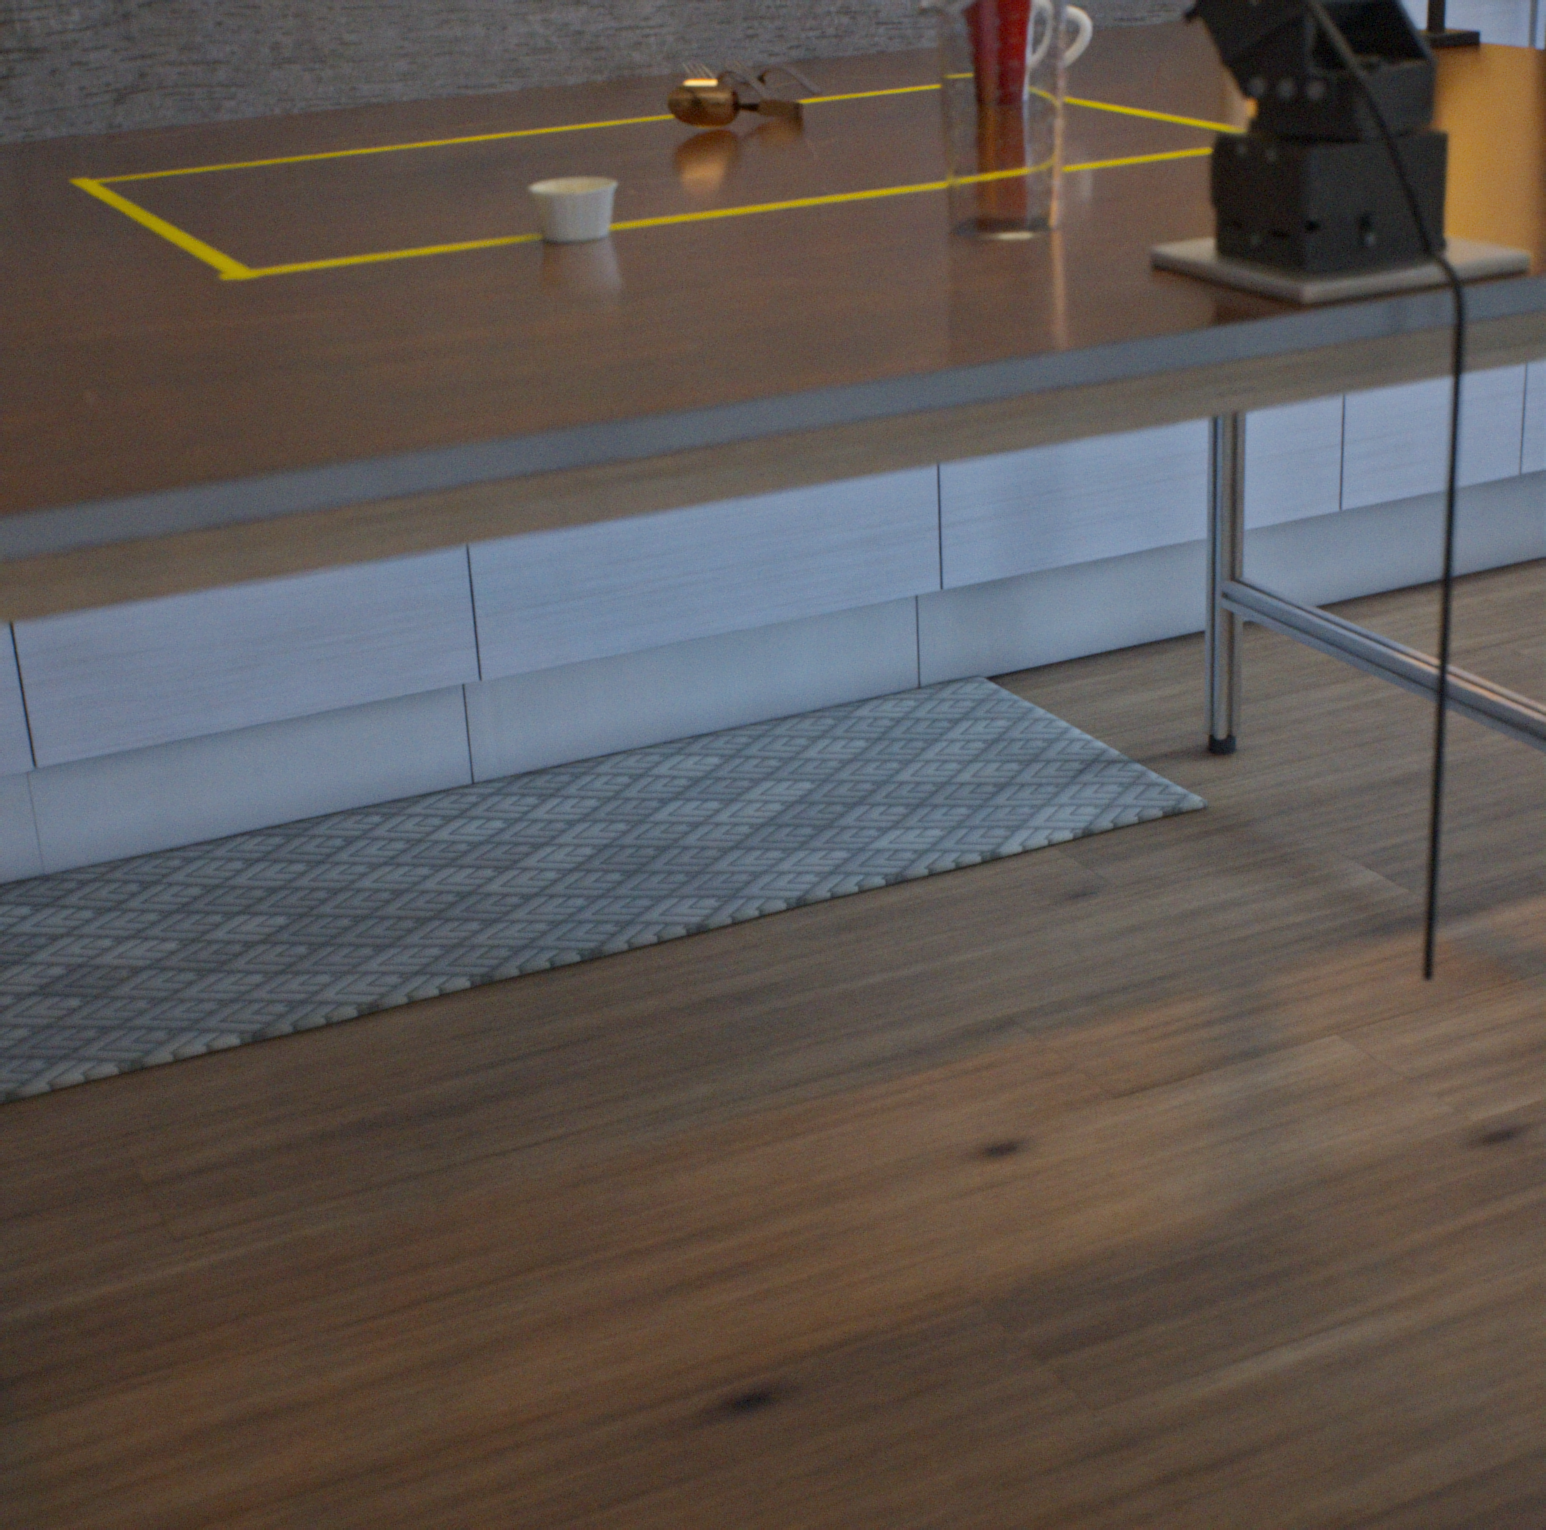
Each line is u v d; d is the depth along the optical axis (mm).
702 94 2145
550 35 2487
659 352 1366
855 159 1964
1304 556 3516
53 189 2030
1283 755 3049
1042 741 3107
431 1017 2524
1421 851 2772
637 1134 2290
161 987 2606
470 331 1441
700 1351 1974
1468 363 1446
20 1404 1955
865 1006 2499
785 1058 2408
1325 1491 1780
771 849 2854
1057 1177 2185
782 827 2910
